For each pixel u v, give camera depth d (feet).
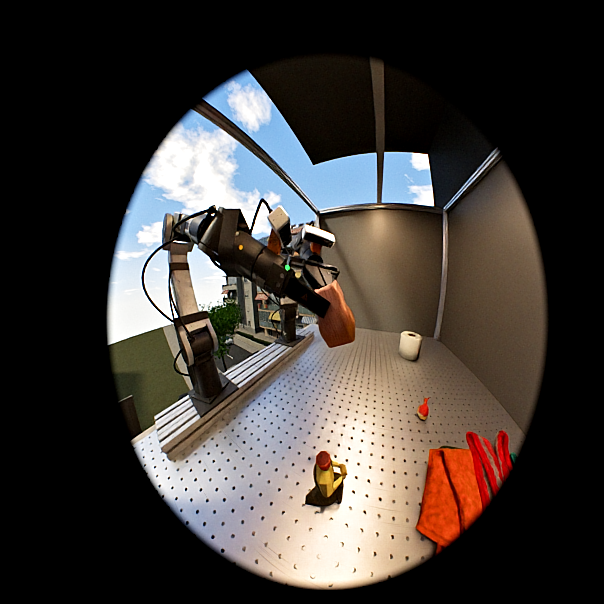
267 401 1.095
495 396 0.732
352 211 2.760
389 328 2.995
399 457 0.629
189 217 0.371
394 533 0.262
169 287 0.540
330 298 0.677
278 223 0.483
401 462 0.595
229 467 0.502
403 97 1.157
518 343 0.530
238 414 0.893
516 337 0.563
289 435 0.817
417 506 0.339
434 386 1.197
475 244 1.199
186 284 0.728
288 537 0.279
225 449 0.596
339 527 0.329
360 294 3.111
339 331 0.750
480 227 1.024
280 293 0.516
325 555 0.216
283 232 0.541
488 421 0.570
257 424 0.853
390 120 1.892
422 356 1.860
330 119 2.161
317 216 3.024
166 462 0.303
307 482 0.536
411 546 0.184
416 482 0.456
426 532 0.197
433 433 0.714
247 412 0.936
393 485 0.489
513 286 0.604
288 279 0.513
